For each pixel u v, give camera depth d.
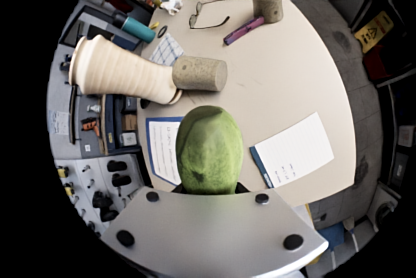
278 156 0.190
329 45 0.743
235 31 0.217
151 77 0.183
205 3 0.285
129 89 0.148
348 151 0.142
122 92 0.139
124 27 0.234
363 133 0.573
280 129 0.198
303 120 0.181
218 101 0.244
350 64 0.658
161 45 0.344
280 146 0.191
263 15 0.197
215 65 0.185
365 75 0.582
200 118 0.051
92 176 0.382
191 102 0.269
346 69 0.679
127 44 1.868
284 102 0.199
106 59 0.083
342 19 0.648
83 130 0.449
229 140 0.052
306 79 0.187
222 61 0.197
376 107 0.513
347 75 0.676
